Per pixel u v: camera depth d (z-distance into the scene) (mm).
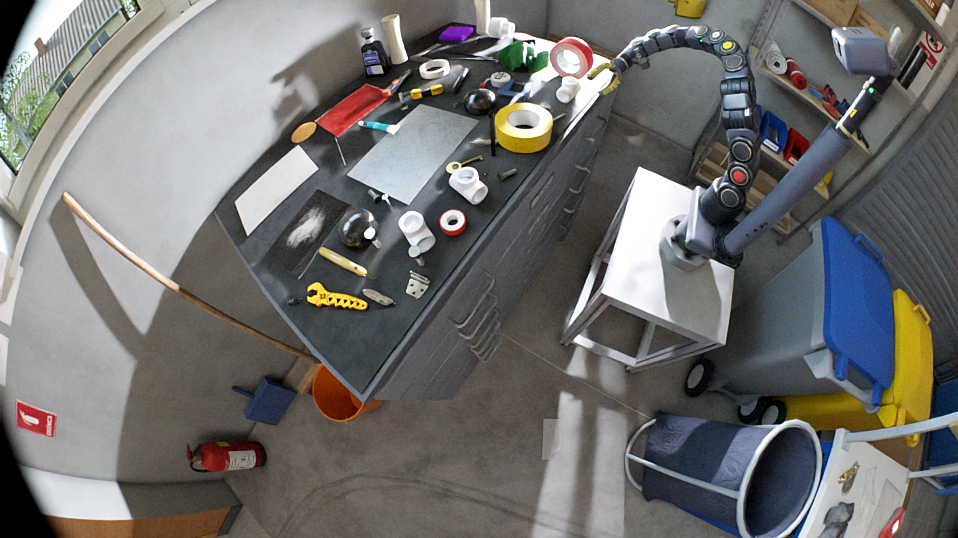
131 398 409
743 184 485
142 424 443
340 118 765
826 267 574
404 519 971
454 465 1110
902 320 427
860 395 393
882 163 847
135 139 322
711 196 573
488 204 608
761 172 1565
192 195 562
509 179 638
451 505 1018
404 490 1042
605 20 1559
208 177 593
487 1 881
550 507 1012
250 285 900
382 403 1233
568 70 812
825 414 701
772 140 1209
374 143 707
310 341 476
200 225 623
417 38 1037
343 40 770
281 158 709
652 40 615
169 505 419
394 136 713
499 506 1020
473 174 583
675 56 1488
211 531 609
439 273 539
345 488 1020
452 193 623
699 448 721
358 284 530
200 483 721
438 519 982
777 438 559
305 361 1307
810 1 535
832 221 611
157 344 535
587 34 1718
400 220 547
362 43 842
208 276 706
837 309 481
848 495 278
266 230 593
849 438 360
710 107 1605
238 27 442
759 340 849
